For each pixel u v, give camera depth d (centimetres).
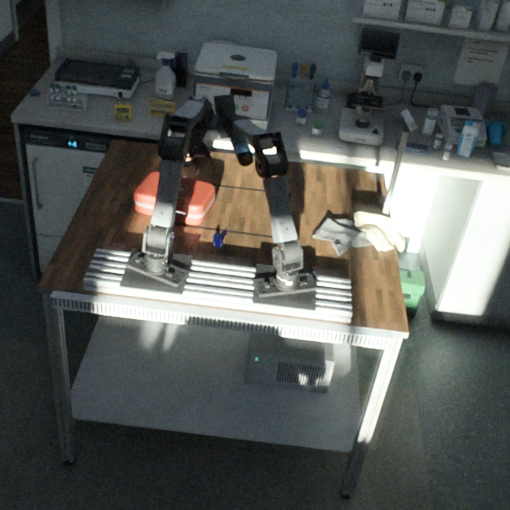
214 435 248.5
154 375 267.4
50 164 298.2
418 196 368.9
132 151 273.8
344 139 293.4
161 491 253.9
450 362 323.1
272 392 266.6
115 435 271.5
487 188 291.3
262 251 229.7
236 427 251.5
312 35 320.6
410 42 319.4
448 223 333.8
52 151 294.2
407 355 323.9
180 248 226.5
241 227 239.6
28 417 274.2
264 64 290.1
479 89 319.7
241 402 261.1
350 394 269.8
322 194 262.4
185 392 262.2
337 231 241.3
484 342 336.5
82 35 328.3
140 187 238.2
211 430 249.3
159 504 249.7
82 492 250.4
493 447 285.7
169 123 197.6
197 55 330.3
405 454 278.3
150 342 281.3
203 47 298.4
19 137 292.4
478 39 316.2
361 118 298.0
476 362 324.8
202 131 220.7
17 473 253.9
